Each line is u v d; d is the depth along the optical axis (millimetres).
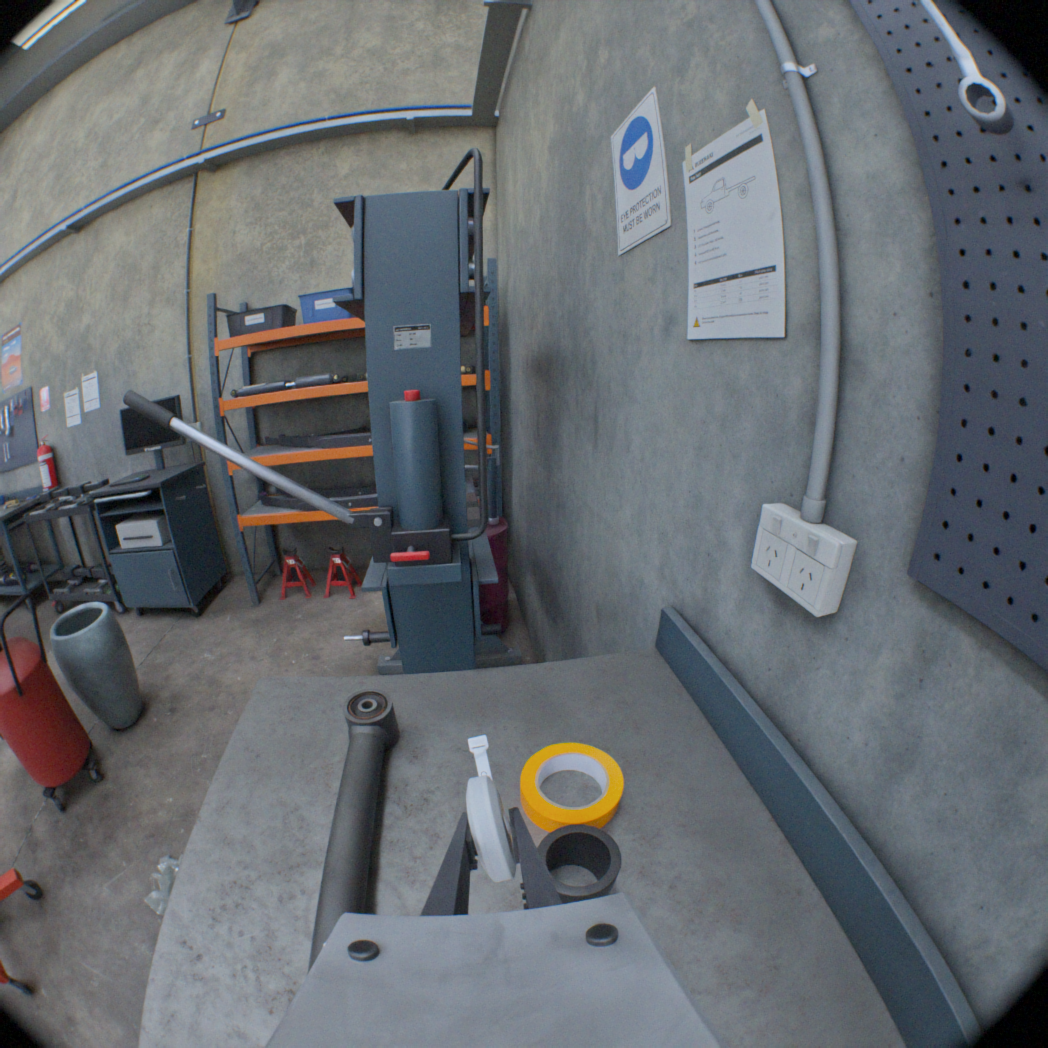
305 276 2317
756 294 395
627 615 902
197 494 2404
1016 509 132
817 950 185
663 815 392
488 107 1812
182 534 2204
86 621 1370
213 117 1625
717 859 325
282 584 2832
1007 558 140
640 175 579
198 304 2227
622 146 608
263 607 2522
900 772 224
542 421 1611
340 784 399
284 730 514
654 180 541
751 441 461
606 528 1008
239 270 2206
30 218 1356
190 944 194
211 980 166
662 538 725
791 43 159
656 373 685
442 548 789
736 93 285
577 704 582
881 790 240
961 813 142
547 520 1650
